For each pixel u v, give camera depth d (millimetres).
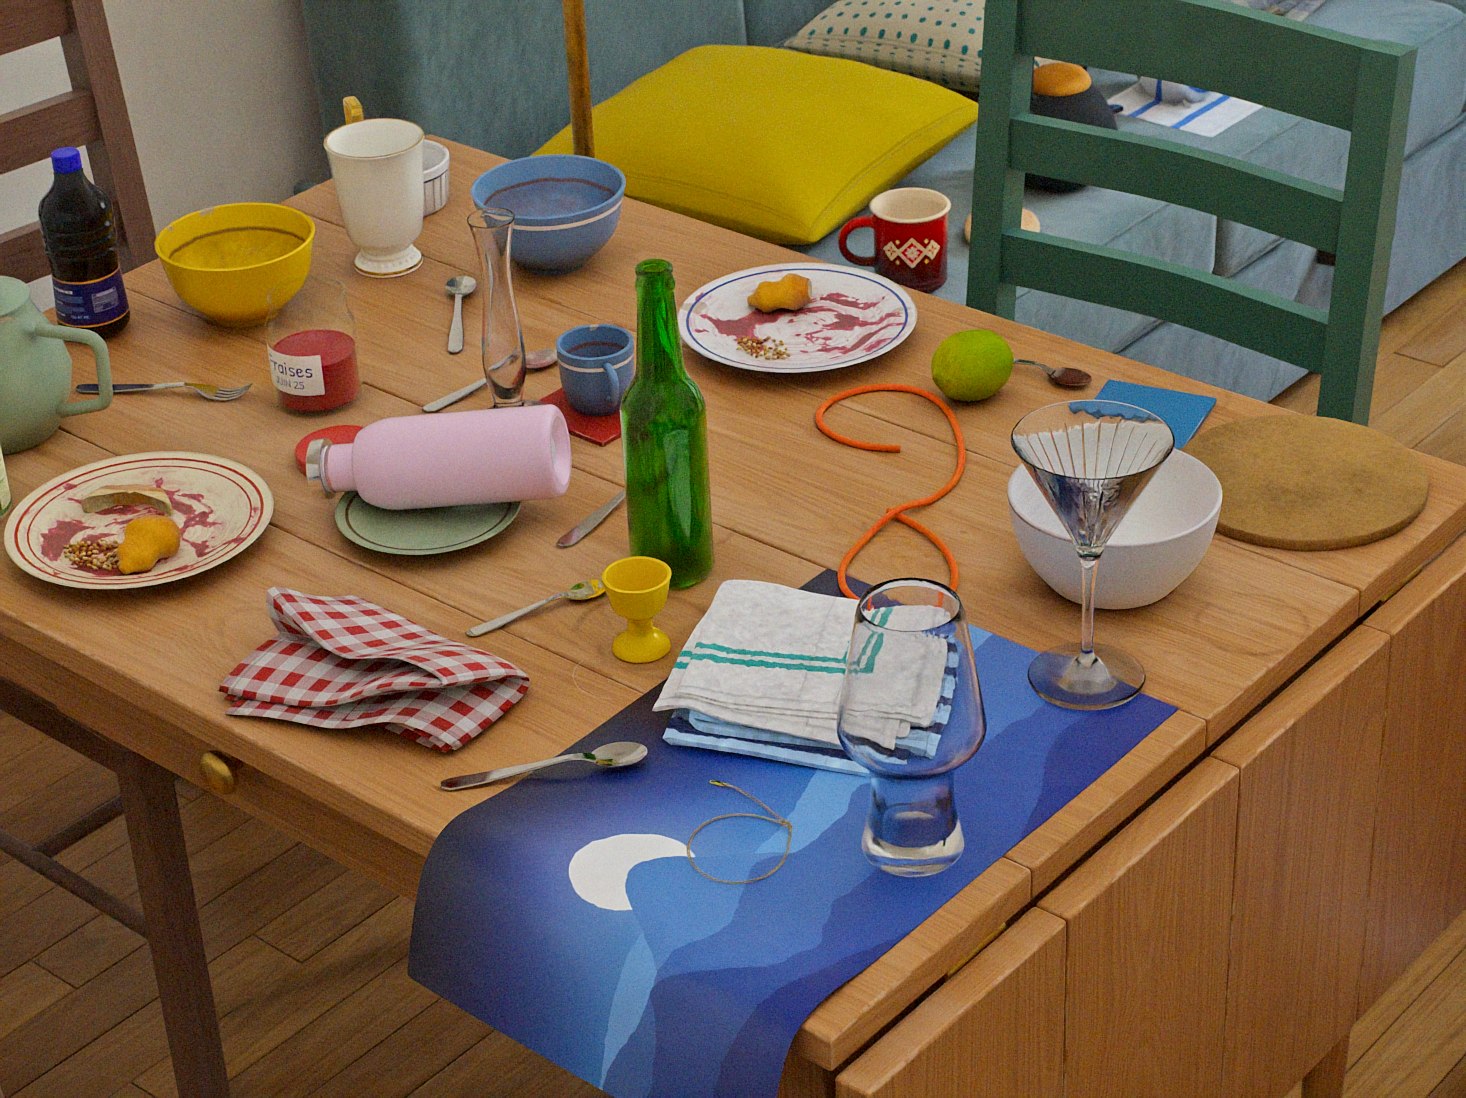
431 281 2512
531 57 3516
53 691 2176
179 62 3400
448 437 2105
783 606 1988
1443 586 2068
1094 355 2339
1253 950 2001
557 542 2117
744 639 1954
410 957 1833
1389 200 2405
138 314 2481
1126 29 2511
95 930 2954
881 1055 1663
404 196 2482
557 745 1898
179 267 2393
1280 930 2028
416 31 3359
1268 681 1946
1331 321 2460
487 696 1924
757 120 3268
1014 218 2658
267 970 2886
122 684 2005
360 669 1960
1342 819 2052
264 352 2408
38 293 3345
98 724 2160
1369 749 2051
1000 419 2253
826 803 1829
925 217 3156
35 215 3306
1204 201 2524
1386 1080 2678
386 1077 2741
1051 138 2587
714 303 2414
